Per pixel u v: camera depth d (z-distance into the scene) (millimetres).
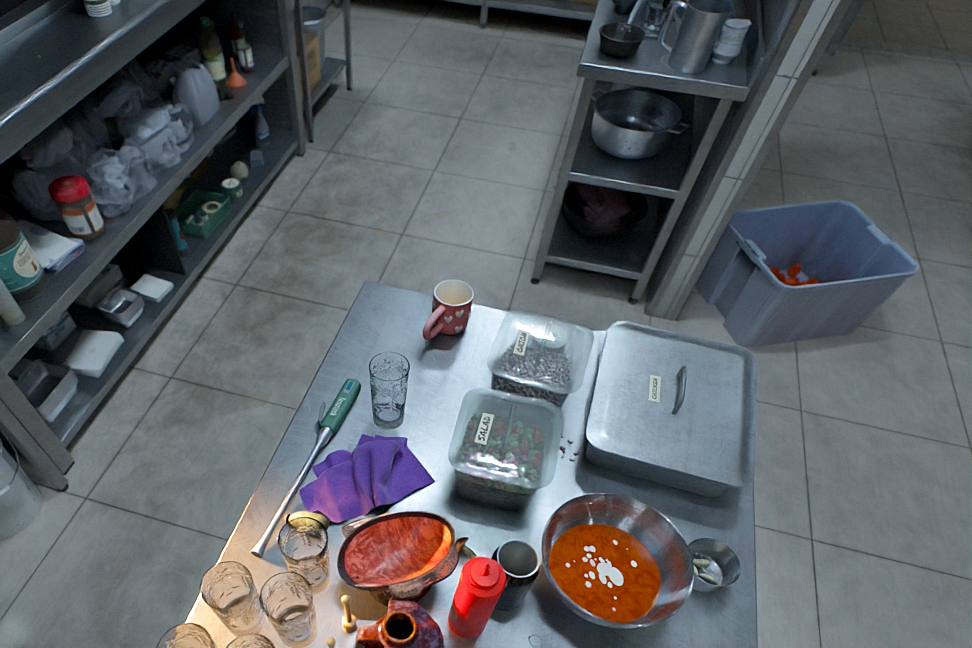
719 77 1820
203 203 2707
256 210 2860
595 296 2554
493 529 912
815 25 1609
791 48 1662
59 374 2043
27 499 1859
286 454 984
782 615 1775
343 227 2796
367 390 1064
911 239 2808
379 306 1186
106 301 2223
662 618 748
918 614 1783
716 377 997
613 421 942
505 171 3079
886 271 2293
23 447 1749
